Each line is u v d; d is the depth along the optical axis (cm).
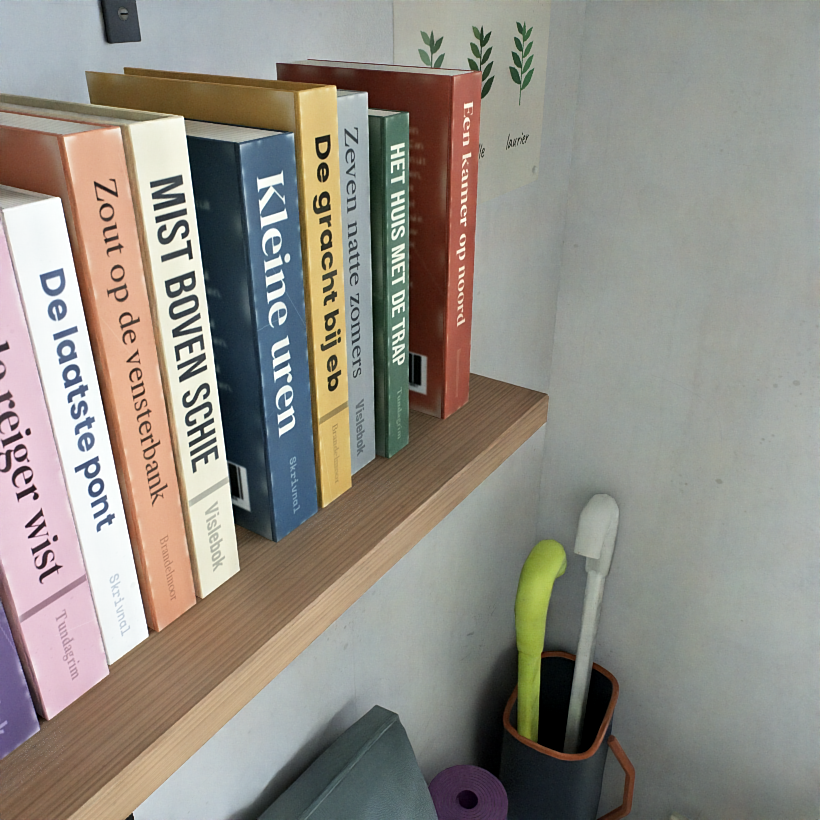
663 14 91.0
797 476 103.4
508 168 89.4
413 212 45.7
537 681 113.4
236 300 34.2
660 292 103.9
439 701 115.5
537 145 93.9
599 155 101.3
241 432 37.6
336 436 41.3
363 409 44.0
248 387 36.0
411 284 47.8
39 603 28.4
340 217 36.9
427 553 98.9
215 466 34.4
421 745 114.2
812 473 102.2
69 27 43.4
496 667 133.1
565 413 119.3
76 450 28.4
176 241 29.4
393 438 46.2
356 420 43.7
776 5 84.7
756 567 111.8
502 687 138.7
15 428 25.7
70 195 25.6
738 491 108.8
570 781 117.3
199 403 32.6
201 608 35.5
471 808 113.5
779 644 114.5
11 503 26.3
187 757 31.0
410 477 44.8
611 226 104.1
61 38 43.2
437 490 43.6
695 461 110.6
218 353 36.3
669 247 100.9
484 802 111.0
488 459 47.9
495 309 96.7
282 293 35.0
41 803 27.2
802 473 102.9
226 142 31.0
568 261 109.3
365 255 40.4
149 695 31.2
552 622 137.4
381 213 39.9
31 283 25.2
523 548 128.5
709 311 101.3
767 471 105.4
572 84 97.9
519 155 90.8
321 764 82.2
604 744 122.3
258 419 36.5
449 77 41.2
